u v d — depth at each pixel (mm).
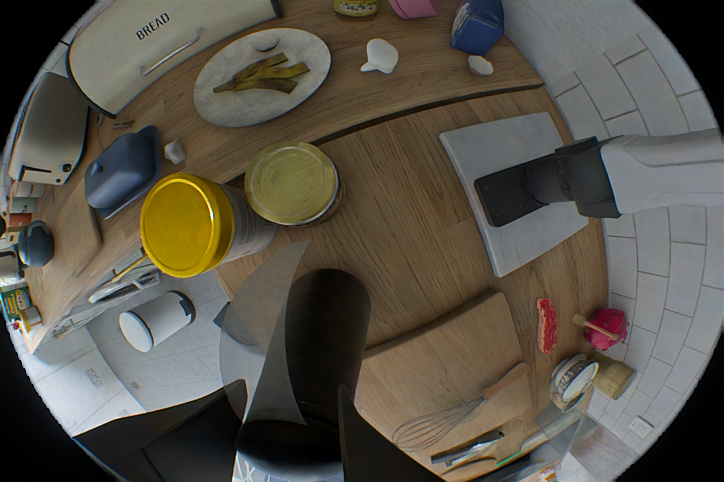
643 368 175
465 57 257
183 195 130
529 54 249
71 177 222
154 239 130
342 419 56
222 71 230
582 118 236
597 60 138
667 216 141
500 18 169
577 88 208
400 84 256
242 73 224
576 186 153
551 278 287
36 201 197
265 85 231
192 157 247
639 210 93
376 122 274
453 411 271
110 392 896
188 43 178
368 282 270
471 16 172
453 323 257
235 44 221
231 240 150
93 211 231
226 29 209
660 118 96
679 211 116
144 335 718
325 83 251
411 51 253
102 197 193
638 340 210
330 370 106
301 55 236
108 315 1102
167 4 105
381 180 263
